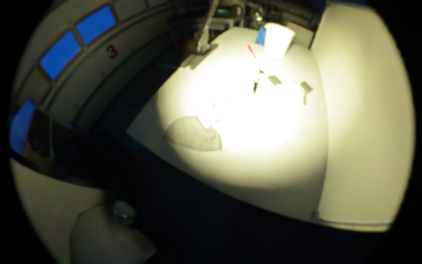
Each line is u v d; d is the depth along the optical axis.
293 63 0.868
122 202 0.625
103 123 1.758
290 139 0.556
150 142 0.606
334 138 0.465
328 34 0.567
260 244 0.862
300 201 0.410
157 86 2.005
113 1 0.785
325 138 0.532
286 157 0.517
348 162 0.300
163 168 1.344
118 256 0.323
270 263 0.705
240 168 0.517
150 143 0.603
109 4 0.771
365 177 0.171
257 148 0.552
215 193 1.187
